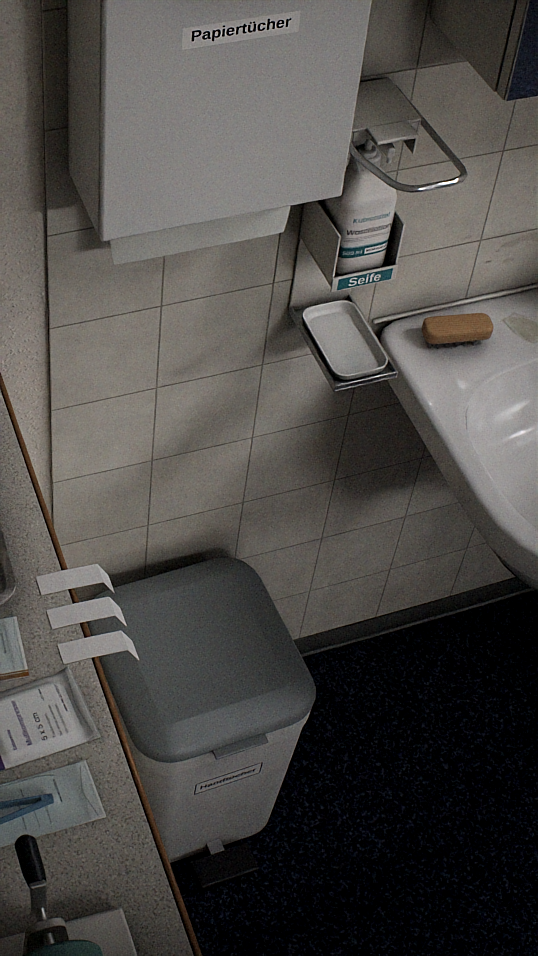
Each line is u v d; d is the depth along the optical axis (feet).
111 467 6.239
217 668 6.308
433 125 5.305
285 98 4.469
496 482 5.902
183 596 6.602
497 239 5.878
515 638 7.994
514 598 8.201
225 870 6.861
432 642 8.002
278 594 7.417
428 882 6.919
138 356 5.770
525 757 7.422
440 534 7.463
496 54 4.510
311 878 6.971
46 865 4.115
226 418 6.218
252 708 6.161
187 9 4.126
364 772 7.409
